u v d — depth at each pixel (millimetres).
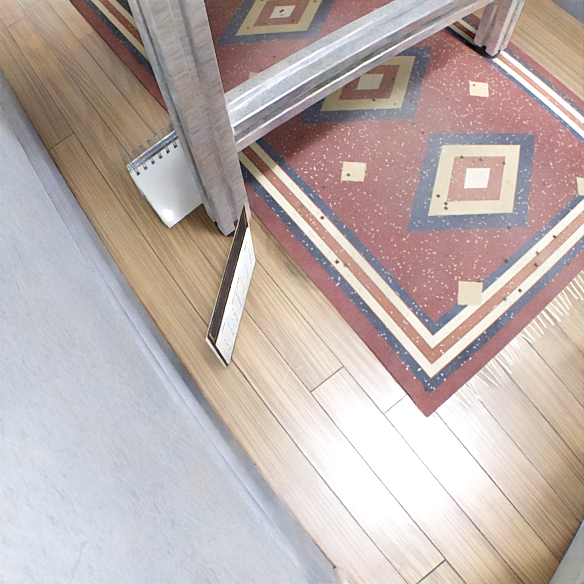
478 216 706
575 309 653
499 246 687
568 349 633
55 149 791
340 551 556
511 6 699
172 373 510
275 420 618
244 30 868
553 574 527
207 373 643
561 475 572
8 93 720
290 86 528
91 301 412
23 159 551
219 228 692
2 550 92
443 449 595
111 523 156
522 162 739
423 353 636
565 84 809
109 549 140
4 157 426
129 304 544
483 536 552
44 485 131
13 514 106
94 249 570
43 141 800
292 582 354
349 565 549
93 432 204
